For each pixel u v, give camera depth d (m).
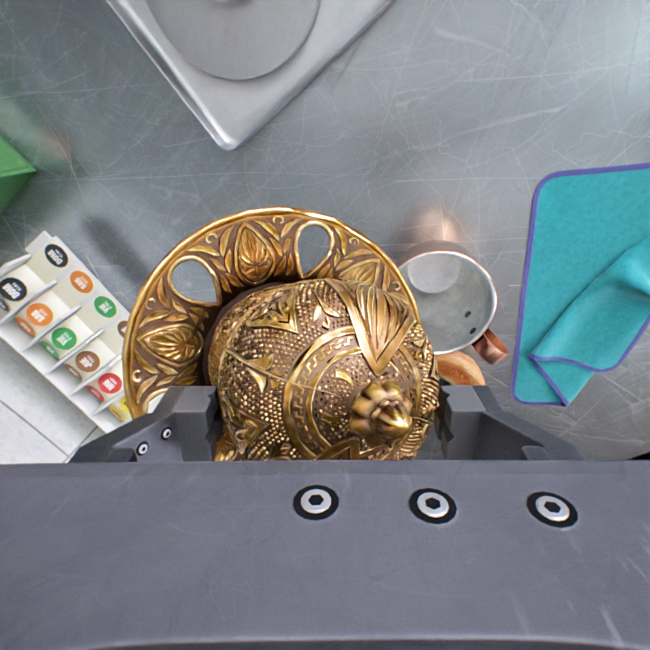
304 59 0.387
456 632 0.062
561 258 0.435
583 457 0.107
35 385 0.557
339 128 0.410
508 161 0.403
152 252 0.498
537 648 0.063
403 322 0.126
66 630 0.063
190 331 0.177
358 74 0.388
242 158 0.436
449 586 0.068
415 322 0.132
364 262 0.193
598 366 0.476
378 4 0.361
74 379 0.535
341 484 0.087
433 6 0.359
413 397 0.124
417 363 0.126
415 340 0.128
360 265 0.193
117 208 0.480
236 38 0.376
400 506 0.082
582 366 0.482
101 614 0.065
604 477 0.090
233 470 0.091
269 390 0.114
